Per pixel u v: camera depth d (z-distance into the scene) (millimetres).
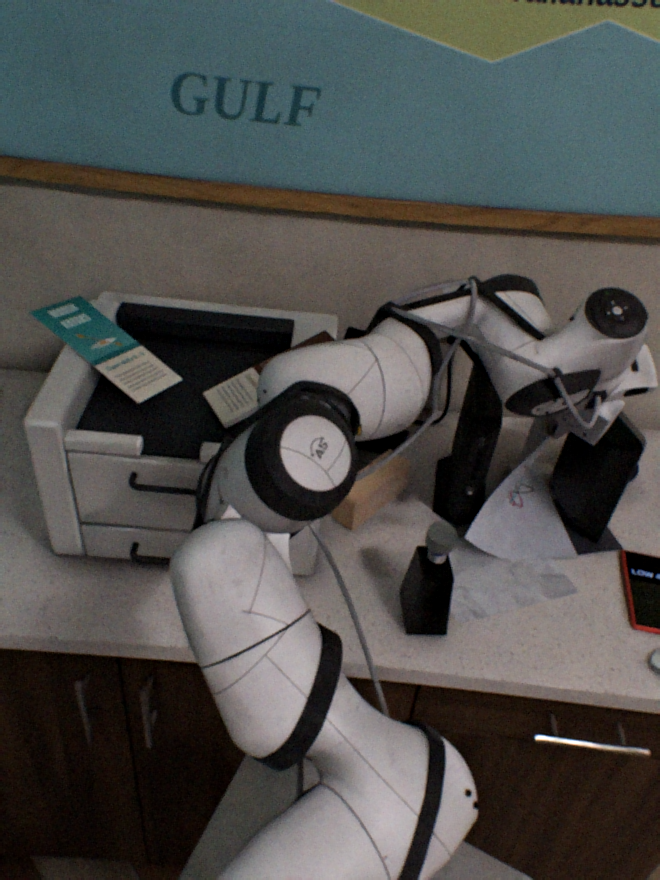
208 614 636
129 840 1540
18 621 1074
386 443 1406
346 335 1292
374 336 806
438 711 1173
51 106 1168
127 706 1219
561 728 1176
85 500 1069
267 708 625
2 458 1314
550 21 1058
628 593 1180
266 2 1061
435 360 835
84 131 1188
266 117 1154
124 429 1052
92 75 1136
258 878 602
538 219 1221
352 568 1184
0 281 1383
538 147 1161
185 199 1257
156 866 1696
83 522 1109
